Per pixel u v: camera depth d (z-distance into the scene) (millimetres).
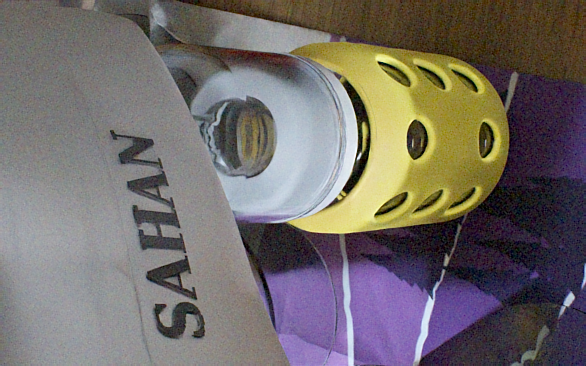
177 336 114
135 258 118
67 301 112
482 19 406
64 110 130
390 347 427
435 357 417
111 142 128
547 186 393
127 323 113
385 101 335
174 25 466
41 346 109
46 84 133
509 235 401
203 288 120
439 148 352
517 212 399
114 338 111
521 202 398
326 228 348
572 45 389
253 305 124
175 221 123
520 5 398
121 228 119
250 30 457
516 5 399
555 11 392
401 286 424
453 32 412
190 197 127
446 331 415
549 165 393
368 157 334
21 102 129
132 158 127
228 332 118
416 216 371
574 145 388
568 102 389
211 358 114
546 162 393
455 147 361
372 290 431
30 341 109
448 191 369
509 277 401
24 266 113
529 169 396
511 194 400
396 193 341
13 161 121
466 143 367
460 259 411
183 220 124
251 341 119
